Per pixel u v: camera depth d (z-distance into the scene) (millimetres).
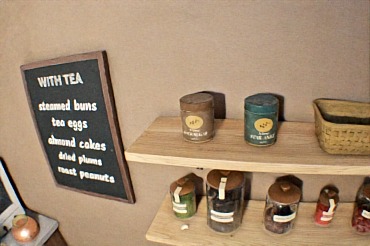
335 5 526
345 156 502
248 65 677
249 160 542
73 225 1316
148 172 946
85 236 1329
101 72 782
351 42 553
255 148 585
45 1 756
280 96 687
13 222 1179
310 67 624
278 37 618
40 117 972
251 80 693
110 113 840
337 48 575
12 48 895
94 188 1052
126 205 1071
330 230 657
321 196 677
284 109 699
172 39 706
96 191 1057
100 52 752
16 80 964
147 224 1089
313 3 546
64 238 1449
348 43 558
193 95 649
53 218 1369
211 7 635
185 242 715
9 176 1354
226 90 727
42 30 813
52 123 962
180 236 738
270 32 619
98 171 994
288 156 537
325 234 648
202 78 732
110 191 1026
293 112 694
